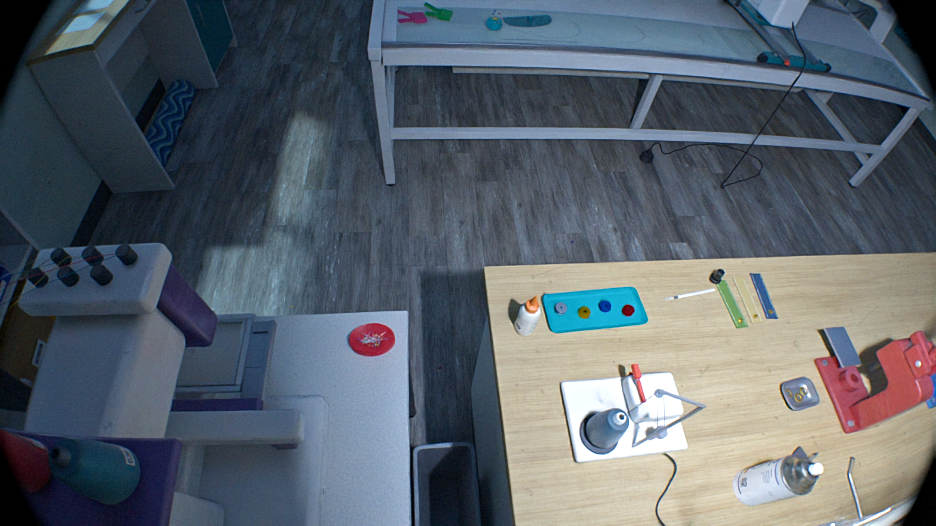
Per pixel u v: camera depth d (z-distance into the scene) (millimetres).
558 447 775
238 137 2414
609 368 866
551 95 2816
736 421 818
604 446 731
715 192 2420
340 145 2420
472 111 2664
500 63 1701
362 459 852
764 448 790
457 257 2047
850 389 836
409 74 2844
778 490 640
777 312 967
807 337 934
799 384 864
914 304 1010
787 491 624
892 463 773
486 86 2821
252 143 2391
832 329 891
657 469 762
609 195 2341
